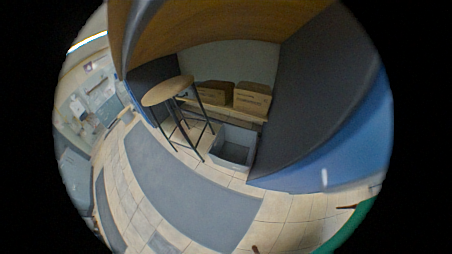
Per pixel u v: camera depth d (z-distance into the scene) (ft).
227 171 1.914
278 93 1.151
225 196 1.434
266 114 1.789
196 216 1.005
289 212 0.761
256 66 1.660
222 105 2.077
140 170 1.631
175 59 2.195
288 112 0.618
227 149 2.344
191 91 2.223
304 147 0.269
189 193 1.452
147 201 0.963
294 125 0.452
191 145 1.536
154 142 2.516
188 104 4.086
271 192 1.346
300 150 0.296
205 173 1.885
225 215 1.061
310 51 0.184
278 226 0.563
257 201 1.246
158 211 0.856
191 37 0.818
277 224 0.620
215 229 0.762
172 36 0.530
